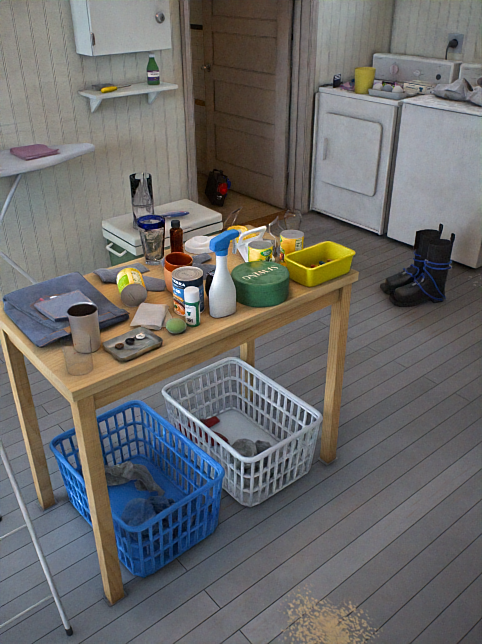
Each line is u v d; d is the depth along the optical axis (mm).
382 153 4044
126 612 1813
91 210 3556
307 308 1912
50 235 3452
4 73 2973
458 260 3846
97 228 3626
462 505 2162
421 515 2124
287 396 2328
